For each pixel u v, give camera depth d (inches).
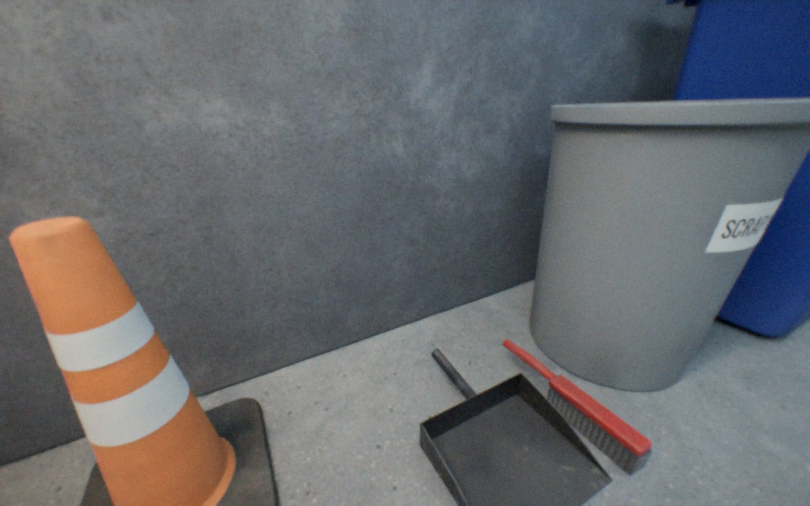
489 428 24.08
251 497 19.52
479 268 37.94
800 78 25.47
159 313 23.64
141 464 16.27
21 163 17.65
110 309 14.26
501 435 23.55
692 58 30.67
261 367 29.25
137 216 20.92
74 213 19.43
